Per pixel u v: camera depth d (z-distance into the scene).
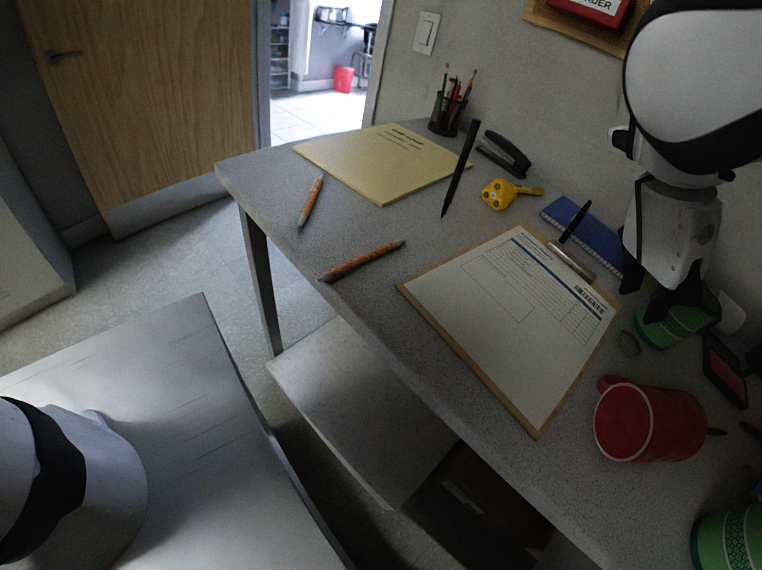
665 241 0.228
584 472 0.239
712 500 0.218
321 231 0.393
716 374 0.333
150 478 0.236
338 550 0.696
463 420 0.263
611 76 0.449
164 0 0.846
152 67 1.010
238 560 0.210
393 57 0.793
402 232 0.421
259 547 0.222
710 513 0.208
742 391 0.322
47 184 1.039
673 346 0.378
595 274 0.427
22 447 0.115
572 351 0.331
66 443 0.156
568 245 0.491
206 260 1.453
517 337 0.331
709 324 0.390
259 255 0.639
